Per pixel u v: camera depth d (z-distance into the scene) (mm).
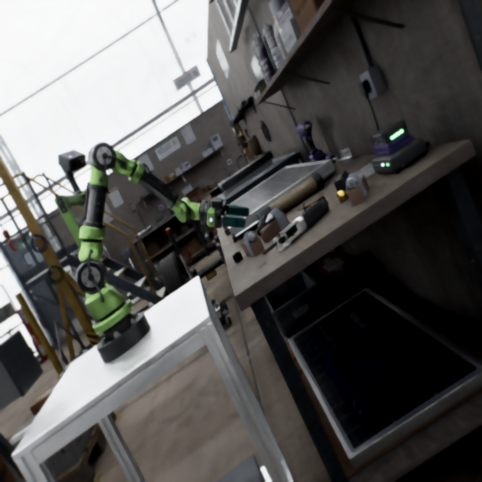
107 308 1276
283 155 3368
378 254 2381
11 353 1238
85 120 8589
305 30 1392
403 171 1228
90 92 8534
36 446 1062
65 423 1061
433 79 1236
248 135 5104
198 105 8441
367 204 1145
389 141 1251
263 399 2495
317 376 1838
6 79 8109
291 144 3207
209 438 2474
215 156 8514
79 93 8512
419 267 1918
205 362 3506
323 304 2424
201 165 8509
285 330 2384
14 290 8846
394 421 1375
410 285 2125
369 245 2463
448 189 1185
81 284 1264
